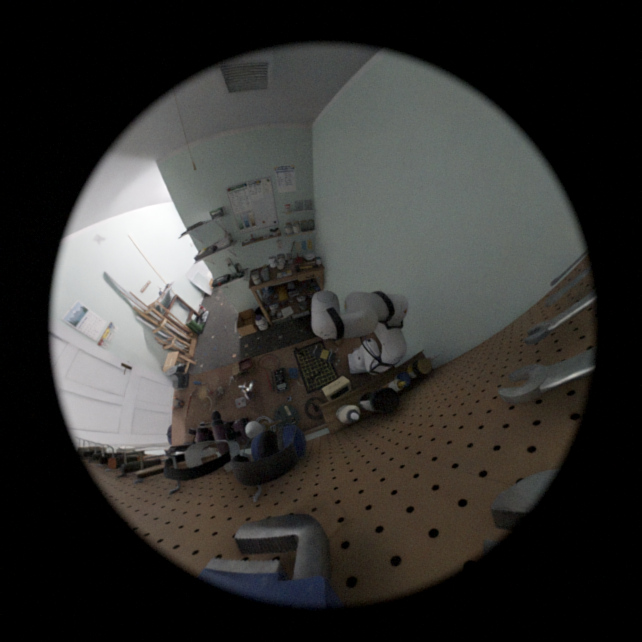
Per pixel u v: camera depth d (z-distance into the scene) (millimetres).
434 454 65
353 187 546
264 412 598
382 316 316
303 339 1890
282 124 392
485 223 136
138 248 666
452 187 163
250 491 87
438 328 408
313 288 1799
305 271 1459
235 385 672
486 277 189
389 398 245
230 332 1938
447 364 333
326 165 640
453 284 303
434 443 79
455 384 167
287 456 132
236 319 2105
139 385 575
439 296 372
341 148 423
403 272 510
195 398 577
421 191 257
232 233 1076
